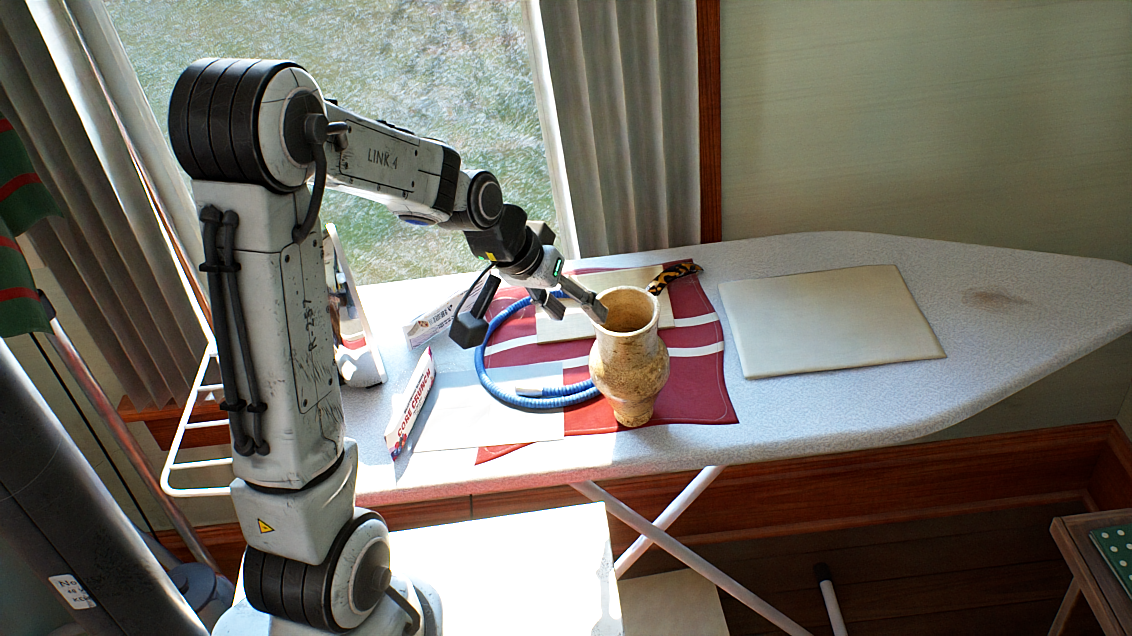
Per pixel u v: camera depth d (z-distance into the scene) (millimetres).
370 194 606
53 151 1220
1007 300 1134
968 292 1153
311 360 522
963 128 1346
